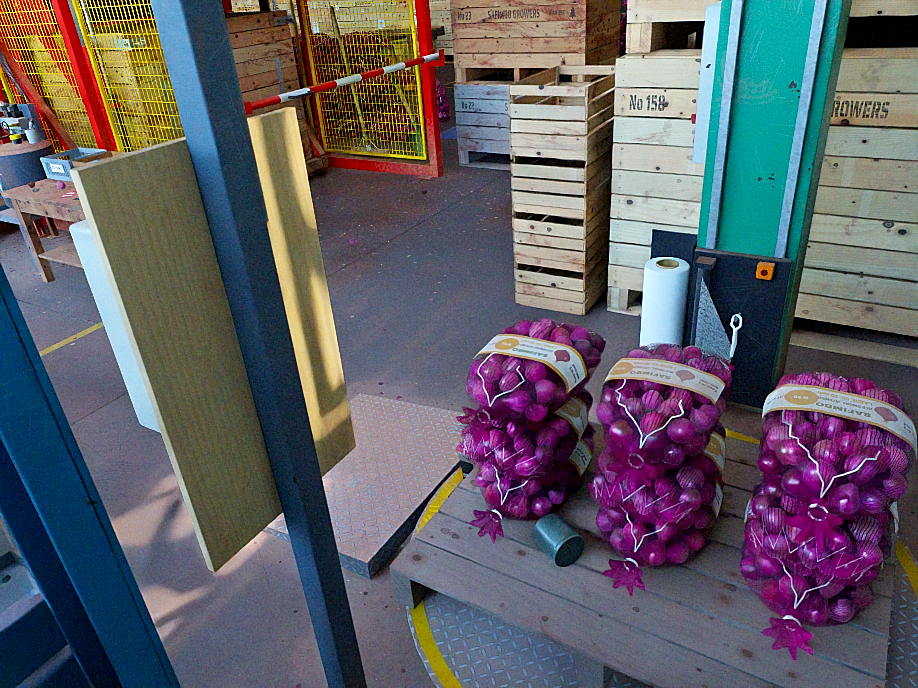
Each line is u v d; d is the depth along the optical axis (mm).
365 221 5235
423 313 3800
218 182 949
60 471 663
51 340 3840
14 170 4542
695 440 1655
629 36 2994
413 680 1865
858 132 2718
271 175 1091
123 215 891
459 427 2744
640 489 1704
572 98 3716
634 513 1830
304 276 1200
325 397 1316
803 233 2369
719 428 1902
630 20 2963
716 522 1994
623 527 1855
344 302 3998
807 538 1526
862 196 2811
